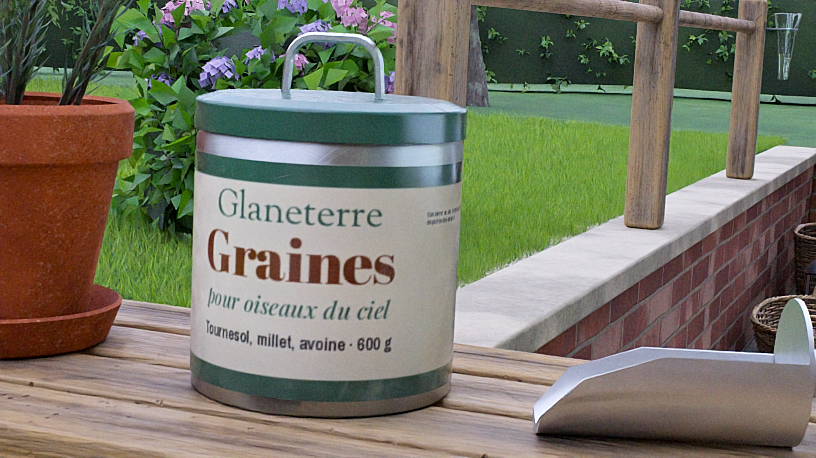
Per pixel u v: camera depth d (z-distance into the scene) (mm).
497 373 701
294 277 593
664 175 3161
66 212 680
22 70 709
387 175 592
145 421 586
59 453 566
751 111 4414
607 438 594
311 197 587
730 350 4113
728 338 4051
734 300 4090
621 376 566
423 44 1812
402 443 582
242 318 604
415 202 602
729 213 3741
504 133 12481
